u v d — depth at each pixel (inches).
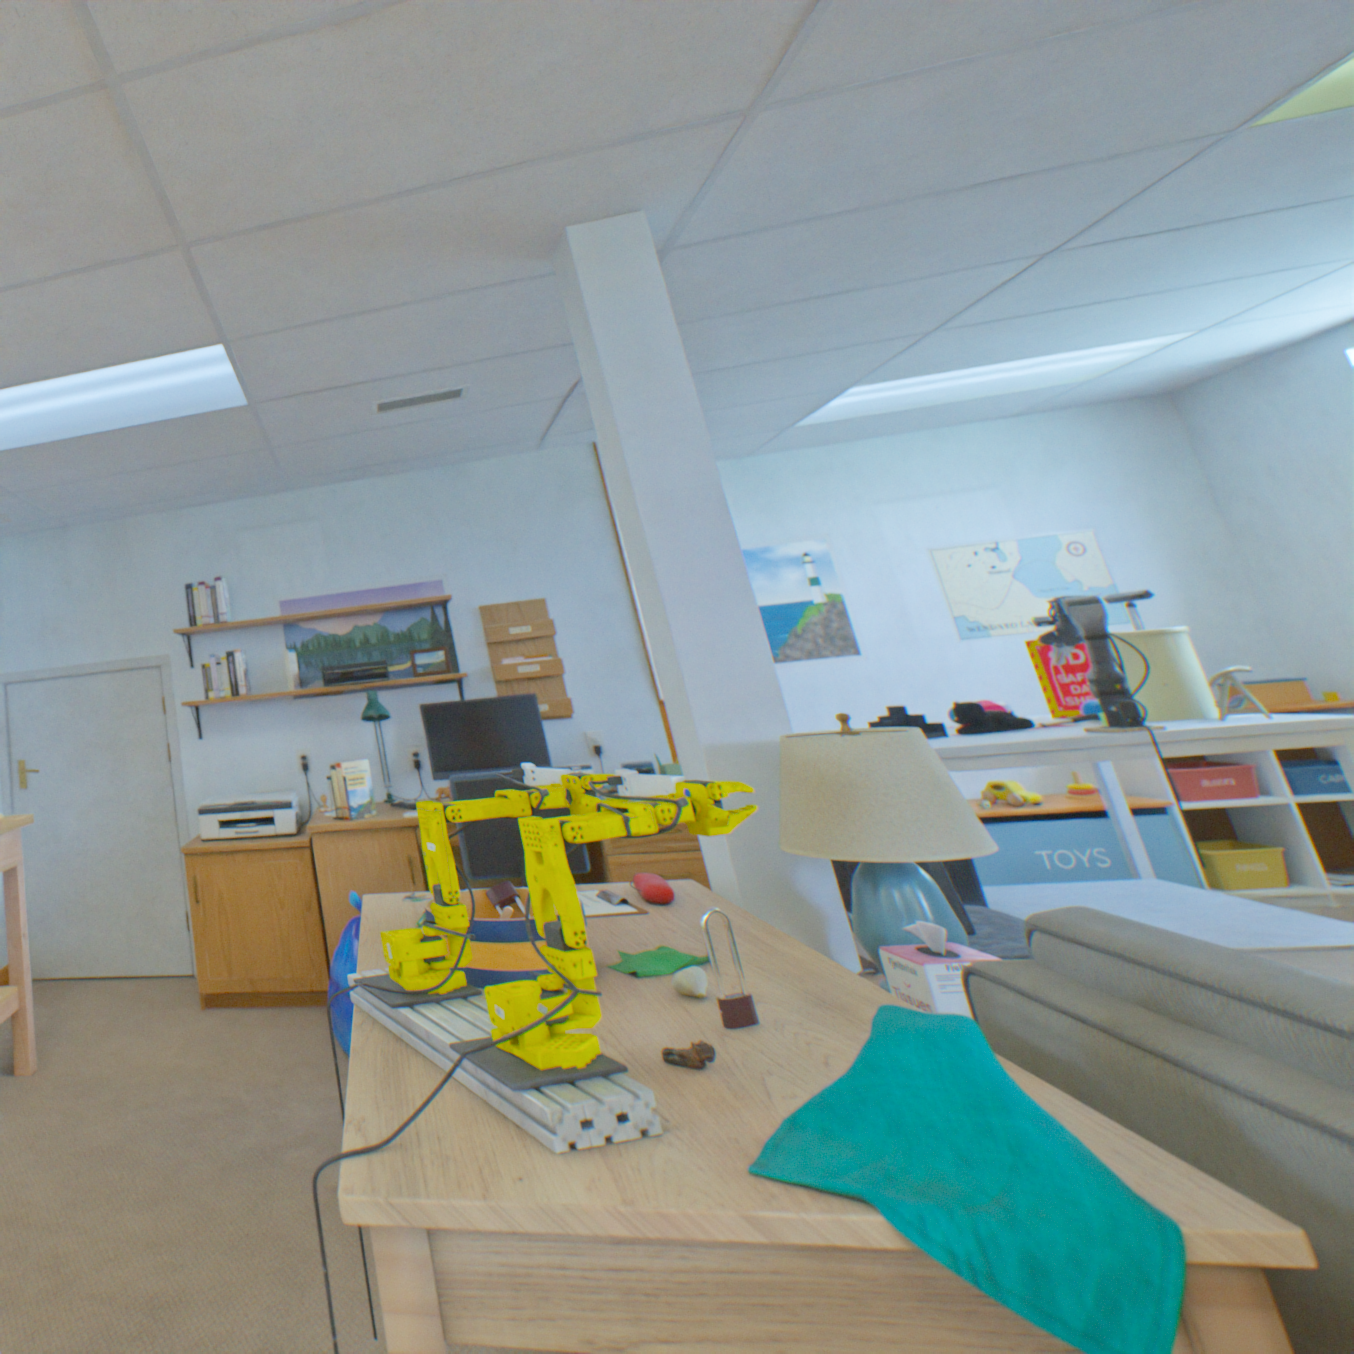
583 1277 31.82
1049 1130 29.66
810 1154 32.69
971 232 97.44
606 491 164.99
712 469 78.98
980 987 44.64
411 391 130.36
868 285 108.82
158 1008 150.58
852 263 102.22
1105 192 91.47
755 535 188.83
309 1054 124.13
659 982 52.61
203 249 85.03
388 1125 38.31
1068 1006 39.29
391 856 137.80
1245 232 104.48
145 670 182.49
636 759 154.36
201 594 174.54
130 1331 71.11
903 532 181.47
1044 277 111.80
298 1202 87.25
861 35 64.56
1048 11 64.01
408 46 61.20
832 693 178.80
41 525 191.21
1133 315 128.69
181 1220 86.15
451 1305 32.72
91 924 174.25
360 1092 41.82
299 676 173.44
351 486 178.87
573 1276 31.91
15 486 159.37
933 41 65.98
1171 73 72.71
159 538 187.89
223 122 67.13
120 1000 157.05
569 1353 64.15
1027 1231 27.62
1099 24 65.93
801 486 188.44
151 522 189.19
